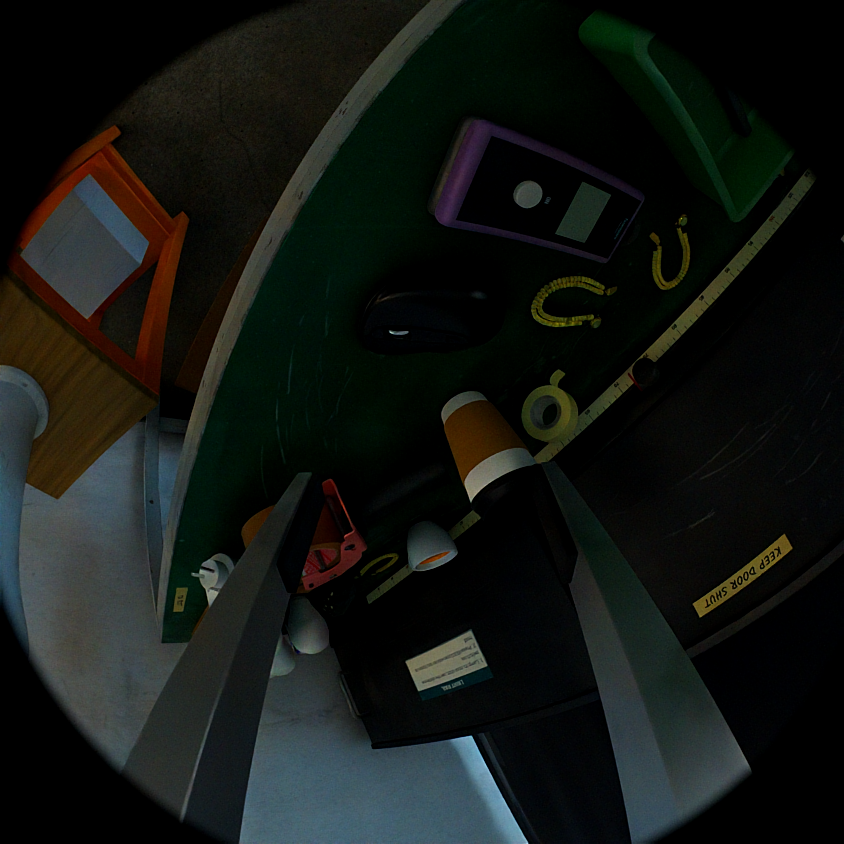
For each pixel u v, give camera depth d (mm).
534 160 179
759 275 321
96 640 572
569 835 619
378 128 164
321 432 343
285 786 608
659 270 325
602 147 208
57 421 351
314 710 795
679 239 302
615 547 68
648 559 418
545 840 656
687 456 398
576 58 147
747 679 474
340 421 341
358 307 257
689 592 373
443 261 252
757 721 426
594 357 412
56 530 643
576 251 245
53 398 327
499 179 184
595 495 480
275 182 766
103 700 493
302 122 668
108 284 548
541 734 769
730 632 315
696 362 384
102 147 397
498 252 261
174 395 1118
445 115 168
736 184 217
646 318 390
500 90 161
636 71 129
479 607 578
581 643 452
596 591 61
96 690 496
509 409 430
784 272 305
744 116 175
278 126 653
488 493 316
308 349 268
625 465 454
